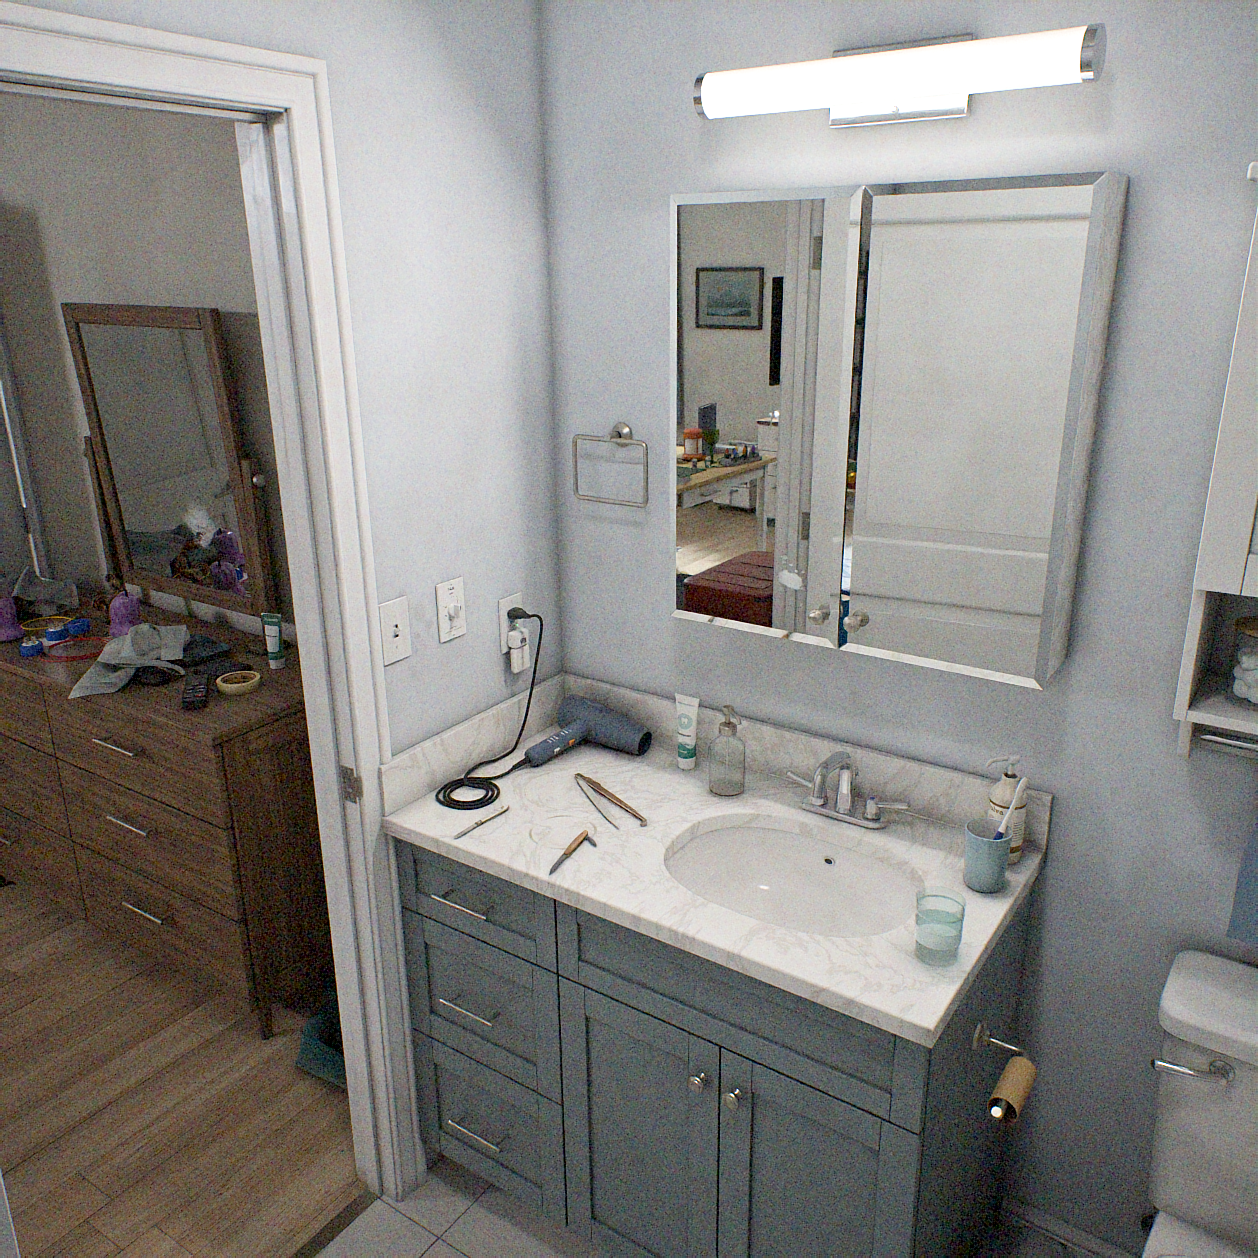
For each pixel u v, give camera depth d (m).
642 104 1.926
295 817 2.595
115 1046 2.701
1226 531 1.397
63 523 3.438
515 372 2.104
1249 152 1.453
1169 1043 1.640
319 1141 2.401
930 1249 1.690
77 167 2.895
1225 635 1.620
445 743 2.090
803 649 2.039
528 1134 2.047
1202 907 1.754
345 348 1.737
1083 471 1.632
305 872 2.651
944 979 1.533
